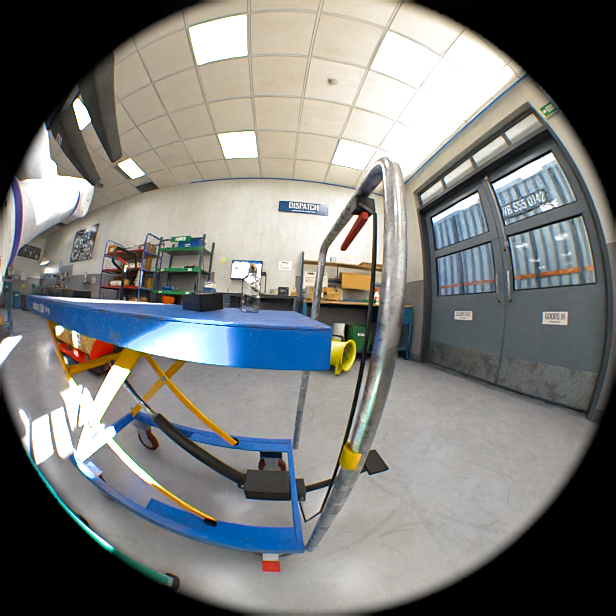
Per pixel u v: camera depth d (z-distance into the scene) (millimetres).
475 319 1565
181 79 572
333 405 1302
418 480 451
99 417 147
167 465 441
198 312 240
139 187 2340
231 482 479
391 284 171
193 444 355
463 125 959
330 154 2262
